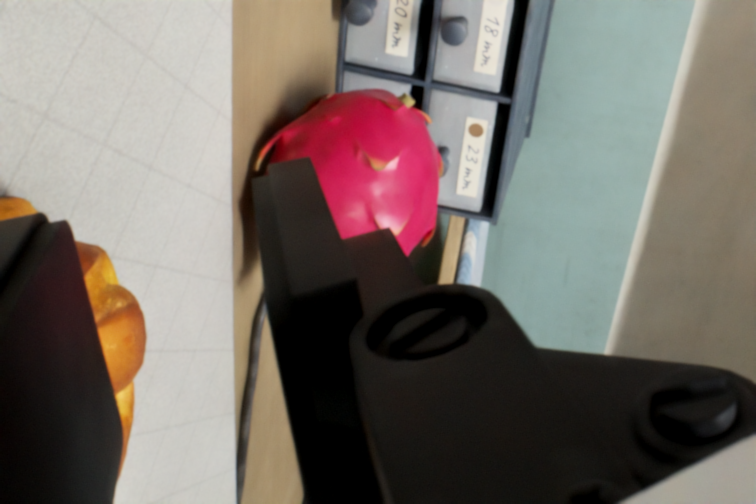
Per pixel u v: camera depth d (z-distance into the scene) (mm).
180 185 267
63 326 68
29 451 54
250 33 324
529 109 603
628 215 666
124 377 178
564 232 671
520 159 643
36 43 181
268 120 363
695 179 652
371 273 74
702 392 51
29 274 62
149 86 234
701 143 639
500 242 675
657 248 679
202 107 272
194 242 286
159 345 273
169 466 301
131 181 235
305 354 56
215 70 276
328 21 420
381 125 360
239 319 375
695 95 622
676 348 724
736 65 612
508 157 478
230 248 321
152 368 271
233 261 354
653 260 684
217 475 355
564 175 649
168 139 252
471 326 57
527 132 617
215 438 344
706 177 652
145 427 274
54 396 62
